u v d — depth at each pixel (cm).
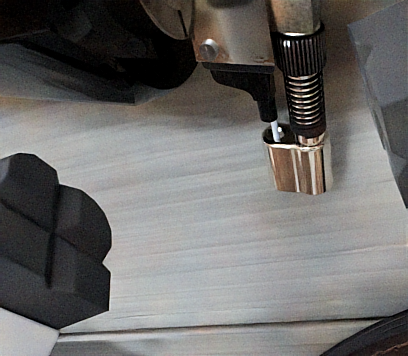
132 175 13.6
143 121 12.4
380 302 14.3
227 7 7.7
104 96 7.8
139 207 14.3
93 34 6.3
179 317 17.0
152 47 7.7
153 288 16.4
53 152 13.8
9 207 5.3
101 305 6.2
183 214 14.0
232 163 12.6
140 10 6.9
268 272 14.6
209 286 15.7
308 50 8.3
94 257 6.6
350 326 15.4
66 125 13.1
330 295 14.6
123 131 12.8
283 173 10.8
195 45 8.3
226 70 8.7
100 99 7.9
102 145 13.2
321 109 9.5
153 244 15.1
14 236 5.1
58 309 6.0
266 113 9.7
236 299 15.7
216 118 11.9
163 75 8.2
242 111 11.6
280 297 15.2
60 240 6.0
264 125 11.7
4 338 5.7
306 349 16.4
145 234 14.9
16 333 5.8
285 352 16.8
